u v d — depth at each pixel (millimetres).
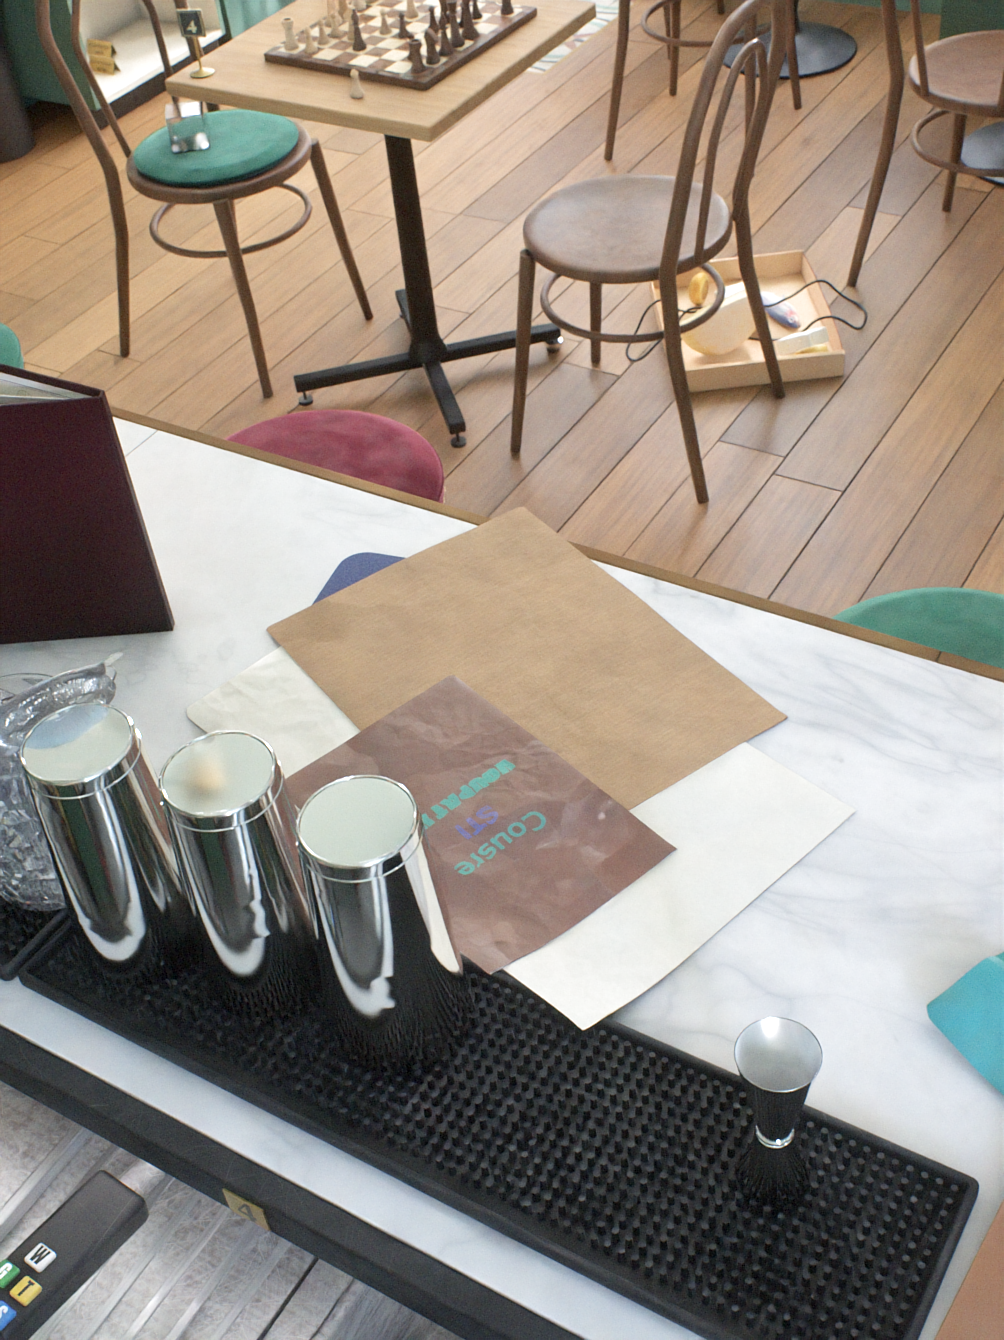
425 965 917
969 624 1661
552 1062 959
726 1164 904
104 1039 1014
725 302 3442
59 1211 1060
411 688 1225
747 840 1088
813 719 1170
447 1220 902
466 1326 872
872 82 4479
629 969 1015
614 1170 904
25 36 4561
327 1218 911
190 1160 947
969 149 4088
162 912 999
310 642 1274
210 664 1272
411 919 890
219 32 4935
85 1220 1054
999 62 3425
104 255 4104
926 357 3428
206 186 3296
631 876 1072
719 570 2960
